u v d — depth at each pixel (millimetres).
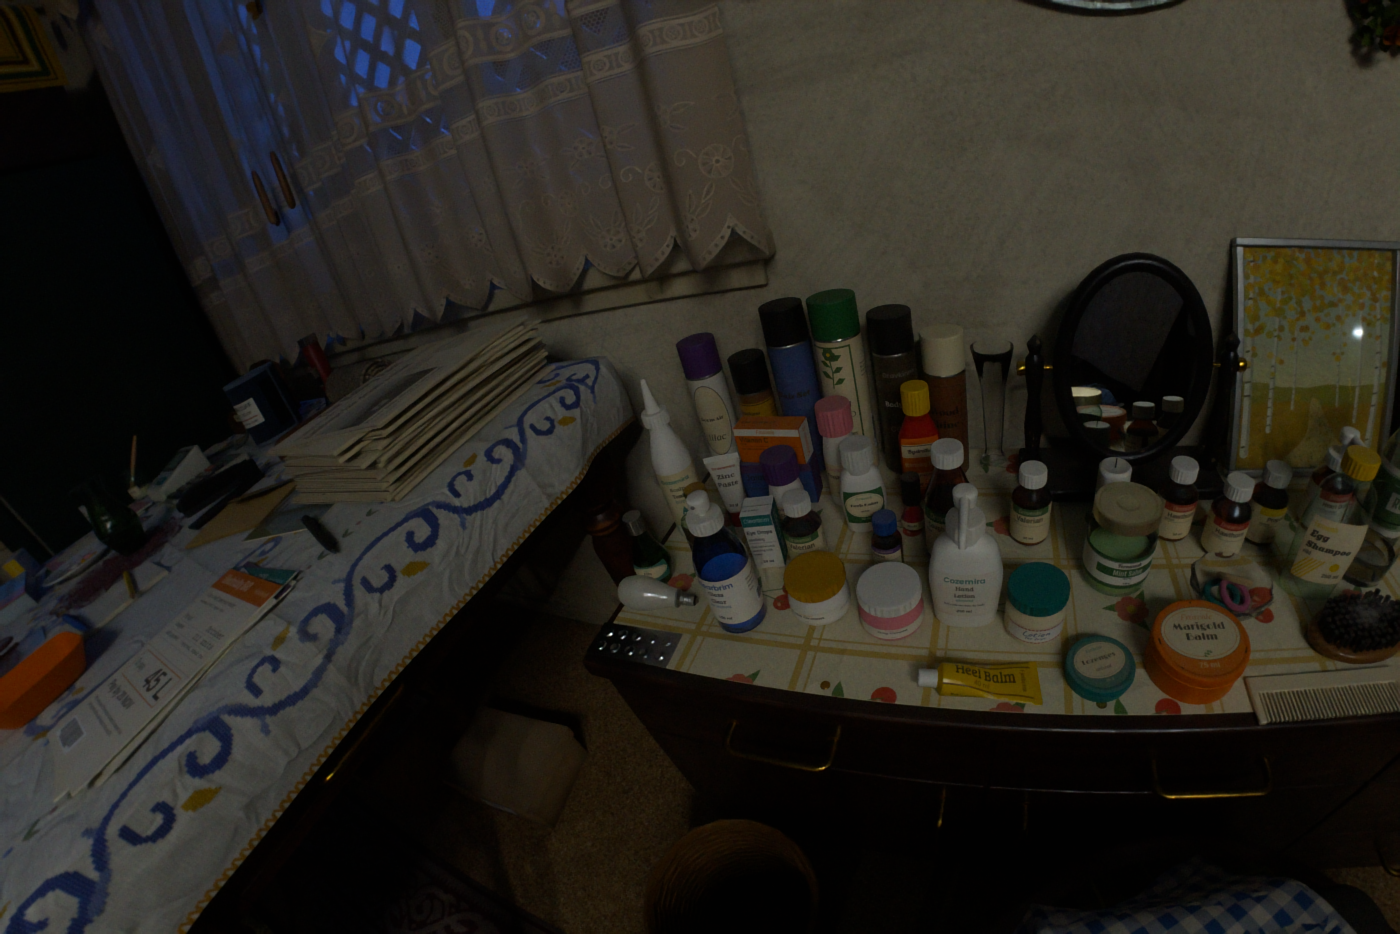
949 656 451
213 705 237
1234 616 360
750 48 532
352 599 341
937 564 443
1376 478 382
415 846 807
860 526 611
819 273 668
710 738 563
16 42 506
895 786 512
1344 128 377
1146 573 441
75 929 130
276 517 471
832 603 502
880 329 597
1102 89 455
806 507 549
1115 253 545
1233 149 437
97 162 692
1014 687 401
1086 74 452
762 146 596
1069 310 513
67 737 204
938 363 589
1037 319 617
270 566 383
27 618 389
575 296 774
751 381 694
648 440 913
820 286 677
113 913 147
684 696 491
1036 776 433
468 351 555
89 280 715
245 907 238
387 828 839
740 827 617
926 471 621
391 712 404
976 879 671
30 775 183
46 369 646
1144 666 388
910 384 583
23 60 525
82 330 711
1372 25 302
